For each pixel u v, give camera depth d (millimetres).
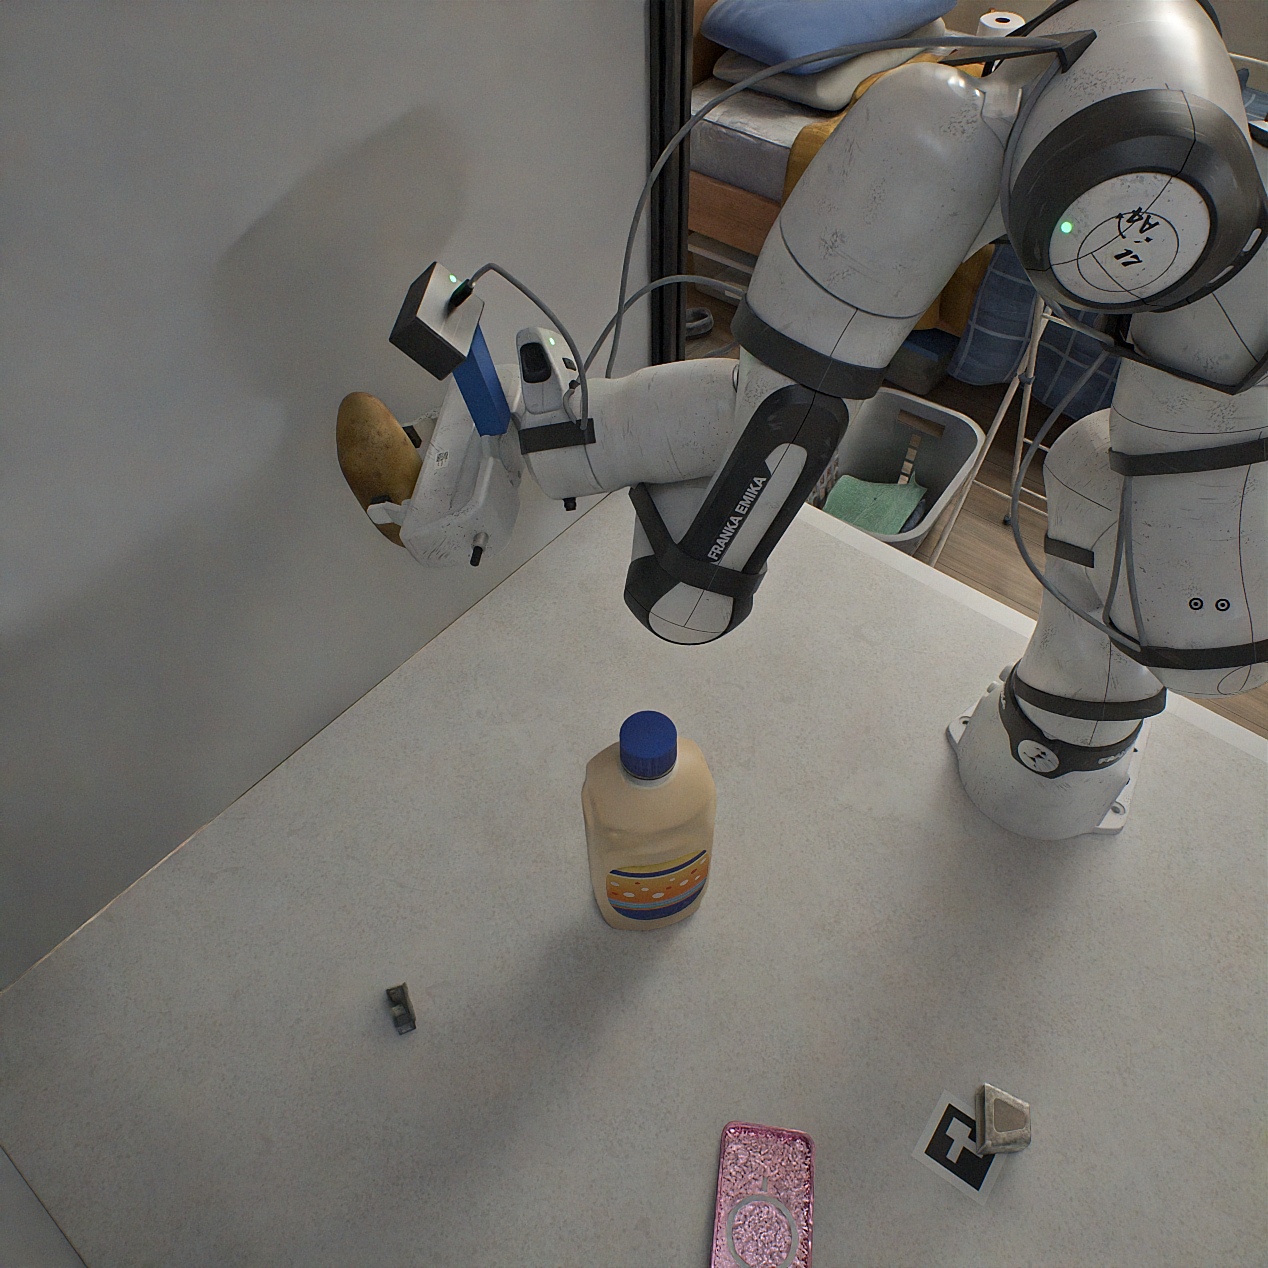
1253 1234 753
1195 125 440
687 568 716
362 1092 831
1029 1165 786
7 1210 710
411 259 841
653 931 914
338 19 686
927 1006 865
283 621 936
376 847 973
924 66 533
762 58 2423
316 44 683
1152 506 652
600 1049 849
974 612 1146
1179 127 439
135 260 660
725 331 2817
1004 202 521
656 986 882
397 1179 789
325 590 960
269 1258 757
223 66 642
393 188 791
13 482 670
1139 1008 861
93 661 792
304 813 999
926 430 2526
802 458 645
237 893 946
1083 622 813
